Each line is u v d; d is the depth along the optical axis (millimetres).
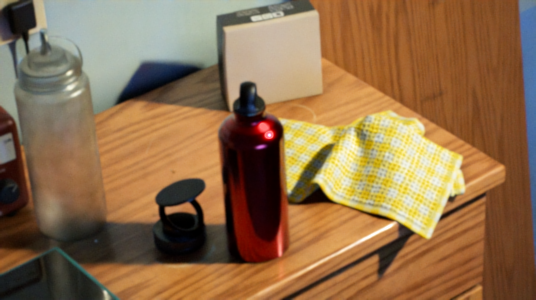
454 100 2194
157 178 1714
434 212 1637
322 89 1861
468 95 2209
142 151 1763
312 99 1842
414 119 1758
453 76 2178
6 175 1628
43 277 1553
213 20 1919
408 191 1637
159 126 1808
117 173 1727
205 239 1603
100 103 1862
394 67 2100
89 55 1818
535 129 2467
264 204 1527
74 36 1791
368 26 2046
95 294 1524
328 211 1642
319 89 1846
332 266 1581
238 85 1809
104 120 1826
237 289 1535
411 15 2089
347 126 1743
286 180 1543
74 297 1522
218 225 1631
